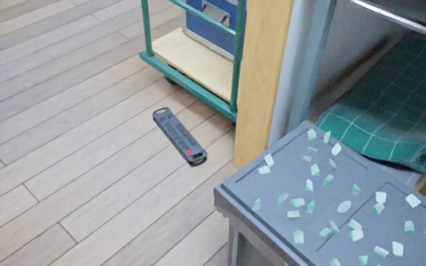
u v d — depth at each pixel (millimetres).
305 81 1233
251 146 1484
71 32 2228
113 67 2037
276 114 1375
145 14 1660
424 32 842
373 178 1049
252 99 1347
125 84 1953
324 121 1361
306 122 1181
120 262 1340
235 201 1007
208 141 1719
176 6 2460
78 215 1454
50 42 2158
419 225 966
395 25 1824
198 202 1507
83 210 1469
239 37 1349
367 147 1290
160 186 1551
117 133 1732
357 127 1328
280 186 1027
